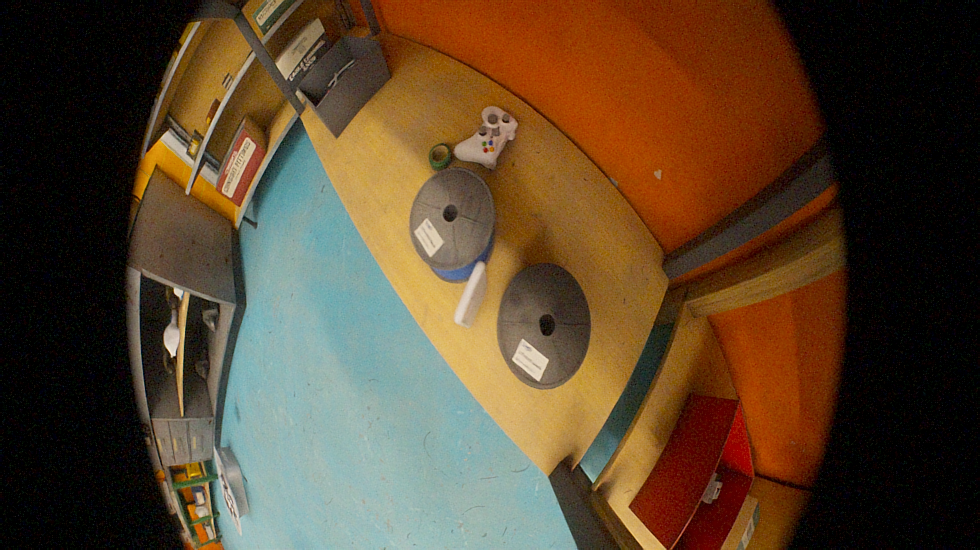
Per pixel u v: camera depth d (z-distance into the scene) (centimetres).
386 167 47.3
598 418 36.5
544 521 47.0
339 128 49.4
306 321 59.1
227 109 30.2
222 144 36.6
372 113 51.5
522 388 38.3
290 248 64.4
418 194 35.9
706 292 31.2
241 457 46.8
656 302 39.6
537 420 37.1
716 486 21.5
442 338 40.2
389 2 49.9
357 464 51.0
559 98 44.5
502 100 49.6
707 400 27.2
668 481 25.8
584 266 41.6
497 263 42.2
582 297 32.1
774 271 11.1
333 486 49.1
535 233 43.0
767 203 9.6
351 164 48.4
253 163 52.2
